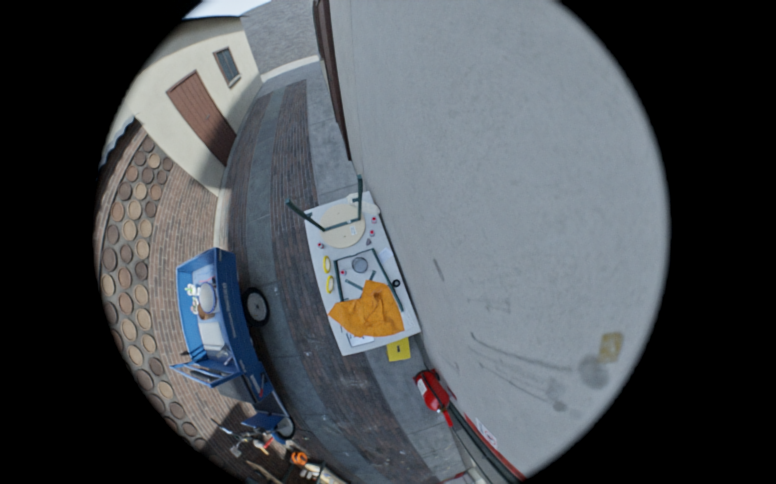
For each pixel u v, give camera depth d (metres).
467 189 0.238
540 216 0.122
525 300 0.159
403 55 0.215
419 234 0.531
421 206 0.445
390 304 0.907
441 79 0.176
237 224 1.835
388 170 0.641
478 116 0.155
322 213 1.104
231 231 1.794
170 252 0.827
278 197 1.983
